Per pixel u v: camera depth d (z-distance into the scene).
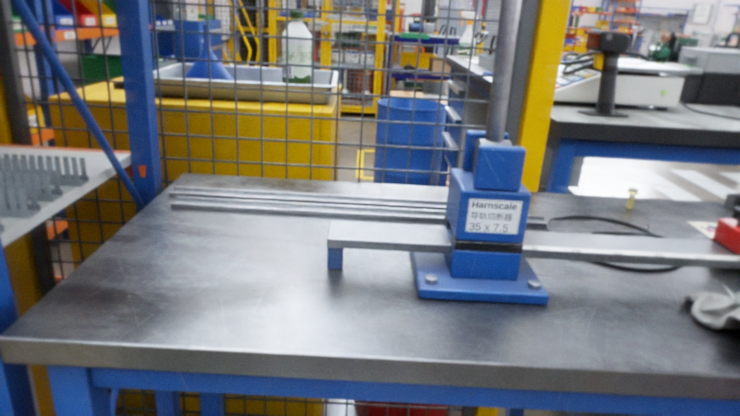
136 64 0.916
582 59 1.455
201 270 0.656
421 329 0.560
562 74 1.503
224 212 0.841
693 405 0.566
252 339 0.527
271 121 1.147
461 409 1.322
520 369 0.513
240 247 0.724
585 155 1.259
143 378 0.563
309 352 0.513
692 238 0.841
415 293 0.631
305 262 0.692
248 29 6.309
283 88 1.196
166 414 1.176
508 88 0.605
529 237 0.679
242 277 0.645
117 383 0.566
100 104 1.139
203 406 1.137
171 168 1.187
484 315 0.592
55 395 0.562
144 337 0.521
